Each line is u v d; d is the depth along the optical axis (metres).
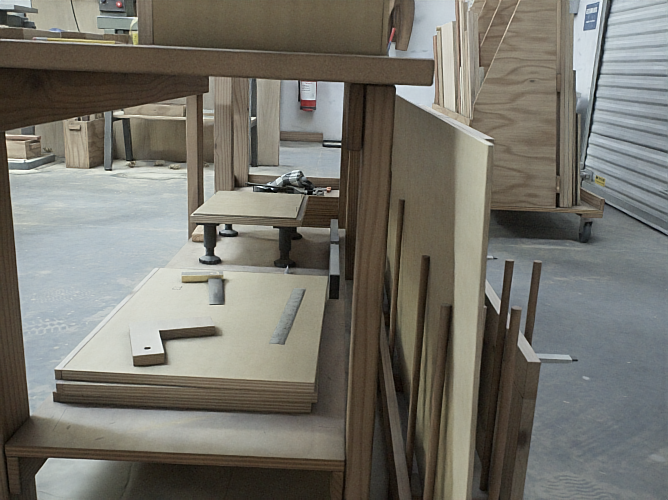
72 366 1.085
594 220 3.427
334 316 1.511
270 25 0.810
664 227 3.226
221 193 2.119
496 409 1.060
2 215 0.929
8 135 4.261
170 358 1.130
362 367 0.922
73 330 1.771
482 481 1.092
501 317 1.016
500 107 2.762
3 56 0.780
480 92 2.748
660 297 2.256
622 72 3.854
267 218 1.805
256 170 4.533
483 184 0.616
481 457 1.168
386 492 1.153
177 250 2.554
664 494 1.183
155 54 0.778
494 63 2.717
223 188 2.411
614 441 1.348
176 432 1.013
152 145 4.718
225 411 1.080
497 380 1.042
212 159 4.739
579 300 2.189
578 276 2.452
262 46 0.817
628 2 3.851
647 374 1.662
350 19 0.807
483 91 2.746
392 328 1.493
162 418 1.050
